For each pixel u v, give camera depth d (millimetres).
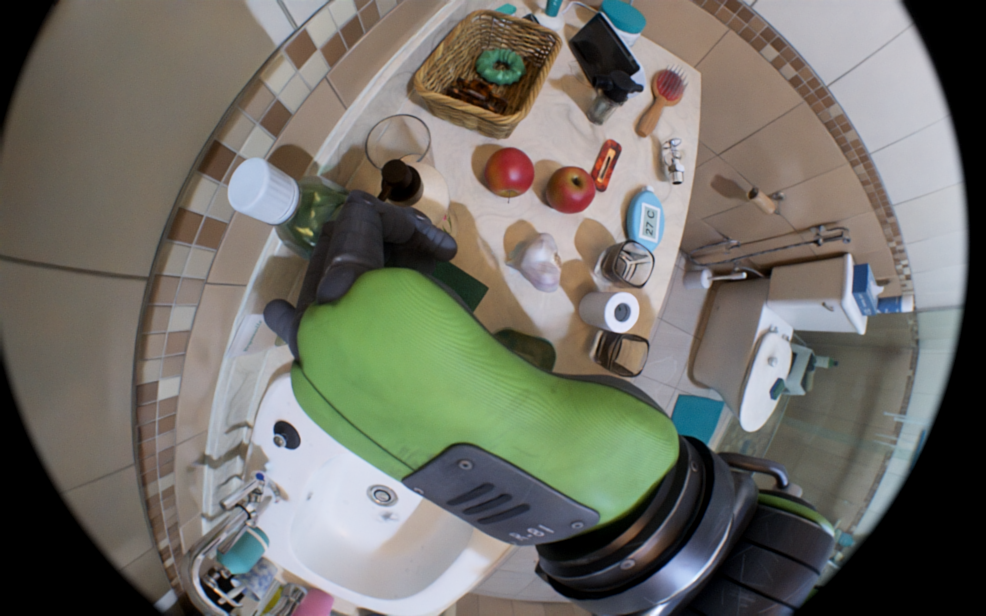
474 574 235
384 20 254
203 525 168
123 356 98
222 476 227
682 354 1152
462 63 384
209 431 217
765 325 779
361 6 209
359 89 295
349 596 203
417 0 277
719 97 453
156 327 137
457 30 326
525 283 341
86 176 53
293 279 324
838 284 440
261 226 250
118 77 51
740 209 722
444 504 50
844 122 223
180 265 156
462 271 309
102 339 77
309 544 267
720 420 1078
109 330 85
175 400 161
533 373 55
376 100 316
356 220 77
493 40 385
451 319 53
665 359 1148
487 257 345
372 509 369
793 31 194
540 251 295
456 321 53
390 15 256
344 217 78
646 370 1137
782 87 306
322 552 271
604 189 358
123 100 62
